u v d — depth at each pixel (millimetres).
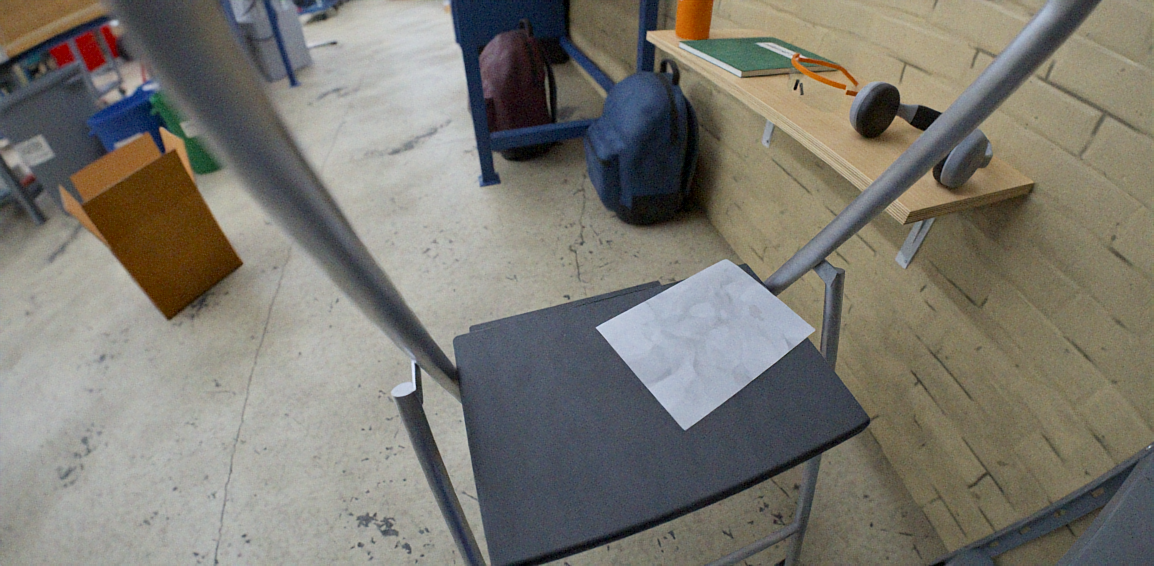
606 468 353
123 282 1214
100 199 811
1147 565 185
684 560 665
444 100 2230
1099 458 356
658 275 1196
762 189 1070
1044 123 397
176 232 1038
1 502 592
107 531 617
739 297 496
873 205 336
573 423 386
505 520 321
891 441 753
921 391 671
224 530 669
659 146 1159
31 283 1216
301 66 3033
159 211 975
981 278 533
